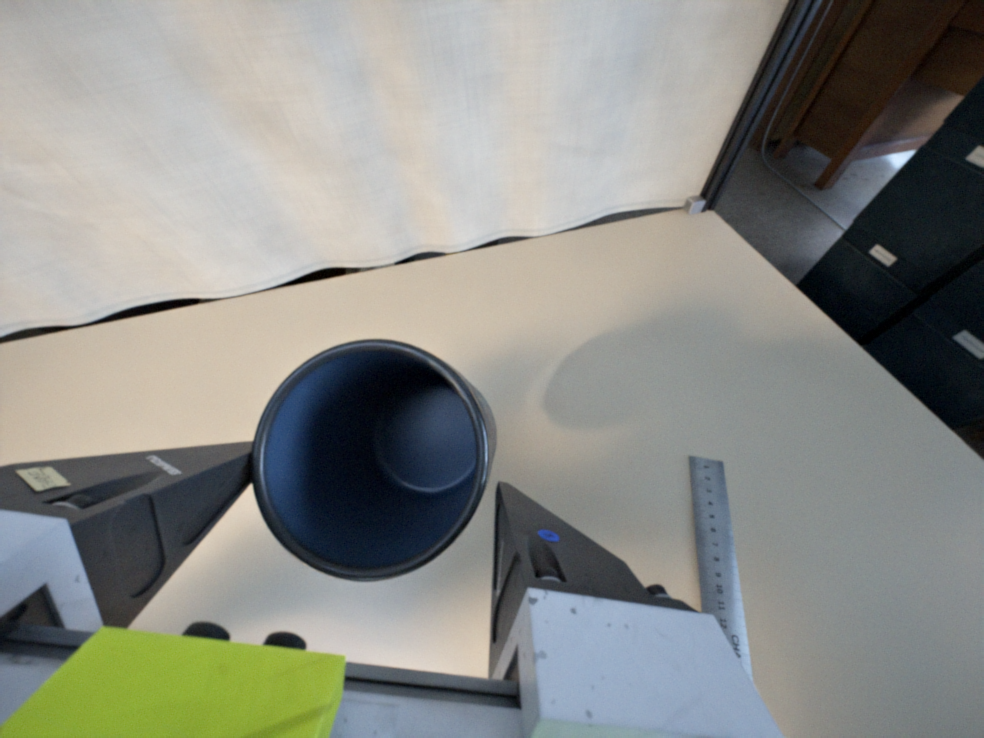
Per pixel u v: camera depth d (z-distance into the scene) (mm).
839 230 1621
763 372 325
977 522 246
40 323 404
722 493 265
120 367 366
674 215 471
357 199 368
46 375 365
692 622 69
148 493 74
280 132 310
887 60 1470
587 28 298
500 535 105
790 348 339
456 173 370
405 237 426
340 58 279
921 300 1033
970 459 271
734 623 220
